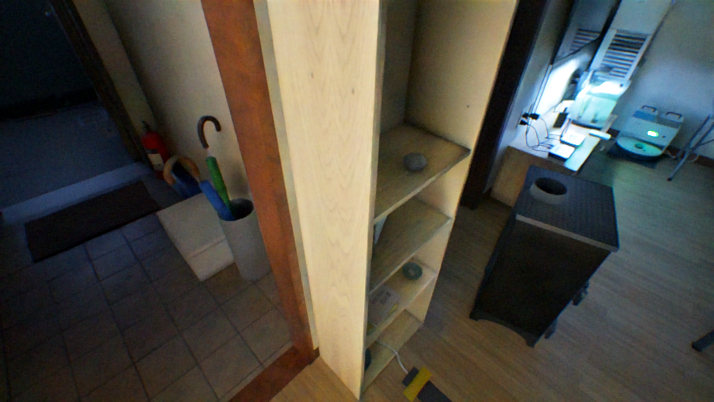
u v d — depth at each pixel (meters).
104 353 1.375
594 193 1.194
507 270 1.259
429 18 0.760
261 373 1.328
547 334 1.374
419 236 0.941
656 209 2.234
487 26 0.675
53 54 3.147
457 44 0.740
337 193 0.630
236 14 0.493
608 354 1.419
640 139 2.869
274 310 1.558
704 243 1.979
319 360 1.374
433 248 1.142
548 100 2.323
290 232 0.840
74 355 1.365
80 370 1.318
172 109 1.839
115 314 1.521
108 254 1.810
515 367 1.367
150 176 2.418
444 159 0.800
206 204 1.820
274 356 1.383
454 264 1.808
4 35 2.859
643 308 1.607
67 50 3.208
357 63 0.431
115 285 1.649
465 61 0.745
